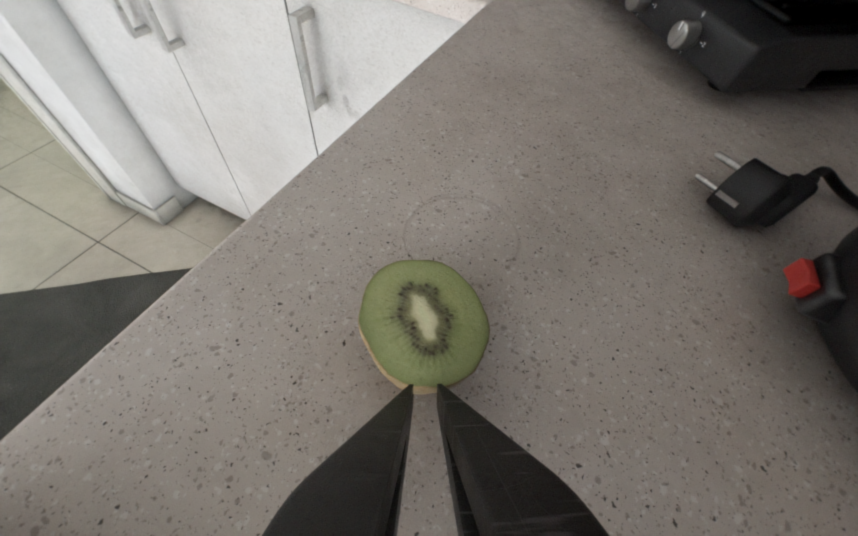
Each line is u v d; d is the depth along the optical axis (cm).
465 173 25.7
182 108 92.2
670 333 19.8
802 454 16.8
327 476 7.8
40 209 131.6
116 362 16.8
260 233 21.4
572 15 42.0
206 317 18.3
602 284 21.3
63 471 14.3
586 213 24.4
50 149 148.3
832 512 15.6
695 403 17.8
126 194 128.7
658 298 21.1
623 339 19.4
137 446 15.0
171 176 127.2
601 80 34.3
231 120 86.2
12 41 84.3
